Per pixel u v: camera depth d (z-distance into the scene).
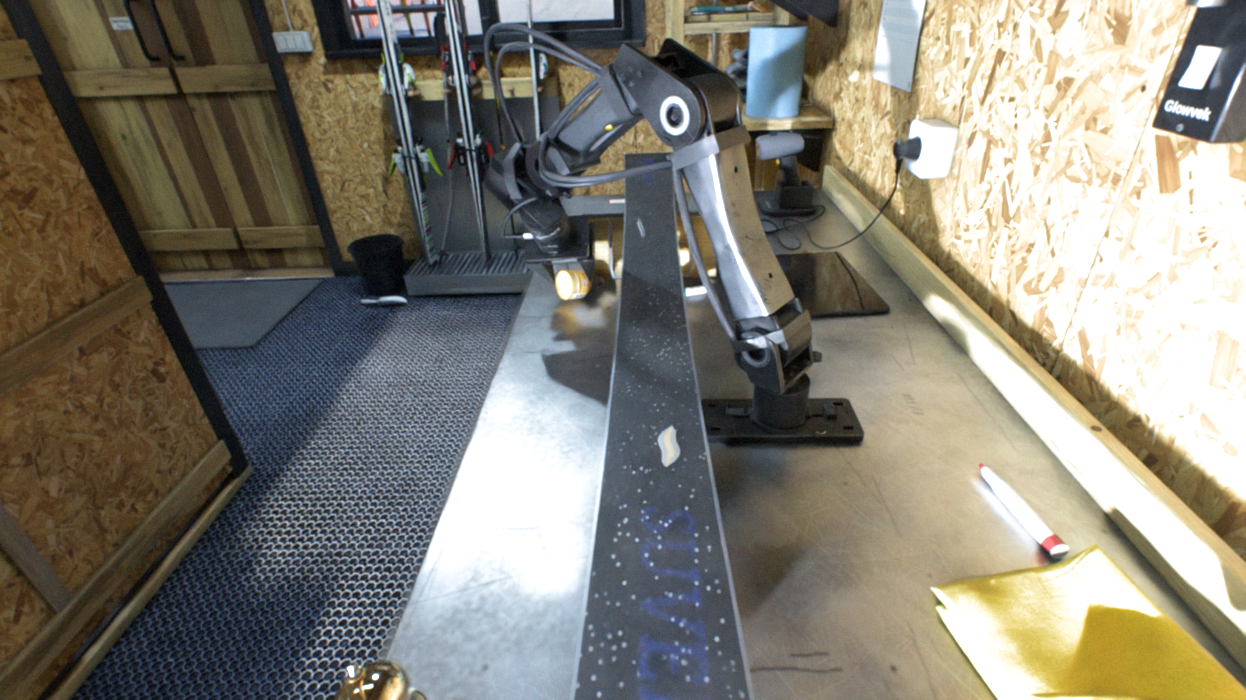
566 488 0.653
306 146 3.065
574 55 0.657
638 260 0.839
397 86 2.765
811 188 1.365
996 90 0.843
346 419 2.270
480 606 0.532
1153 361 0.589
